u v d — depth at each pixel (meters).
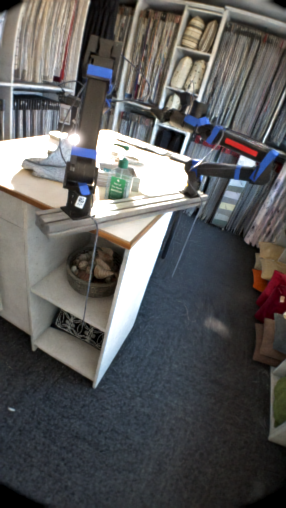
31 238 0.857
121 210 0.724
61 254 1.103
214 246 2.706
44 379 1.130
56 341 1.223
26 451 0.859
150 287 1.880
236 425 1.160
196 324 1.684
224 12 2.056
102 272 1.040
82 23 2.082
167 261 2.230
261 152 0.795
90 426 1.012
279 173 2.515
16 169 0.885
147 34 2.441
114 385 1.200
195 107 0.835
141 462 0.938
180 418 1.137
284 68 2.345
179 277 2.077
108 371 1.254
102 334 1.193
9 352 1.188
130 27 2.489
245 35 2.165
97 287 0.974
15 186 0.770
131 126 3.003
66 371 1.194
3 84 1.695
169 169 1.426
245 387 1.359
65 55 2.172
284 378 1.294
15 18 1.479
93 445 0.951
